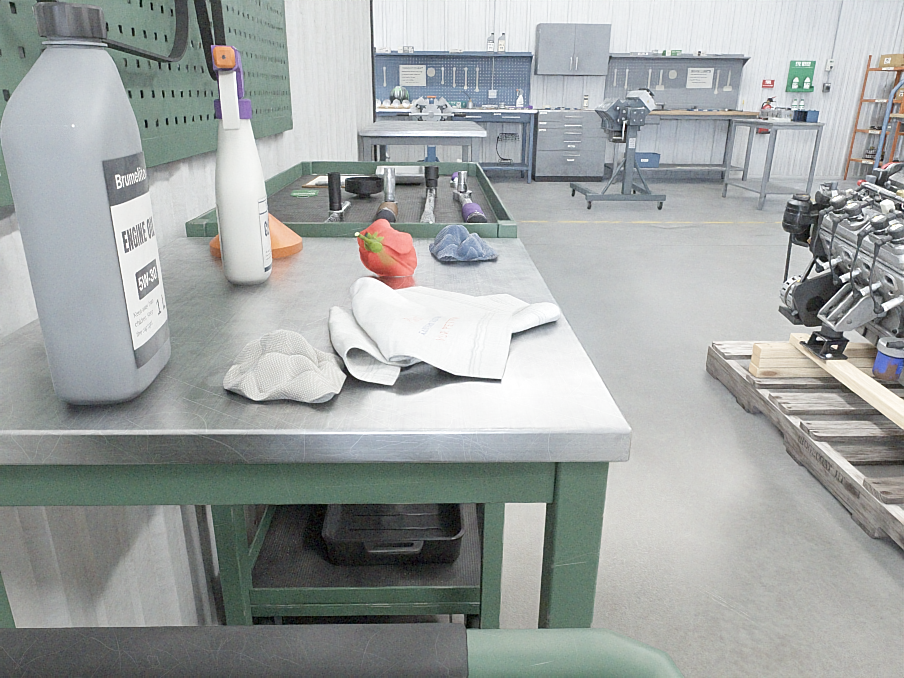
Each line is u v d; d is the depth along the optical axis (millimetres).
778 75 8931
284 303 674
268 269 741
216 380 494
